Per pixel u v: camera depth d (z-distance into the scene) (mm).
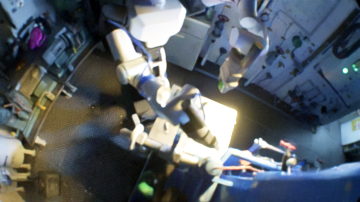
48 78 1320
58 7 1140
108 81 1810
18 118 879
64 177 1213
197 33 1365
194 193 708
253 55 348
